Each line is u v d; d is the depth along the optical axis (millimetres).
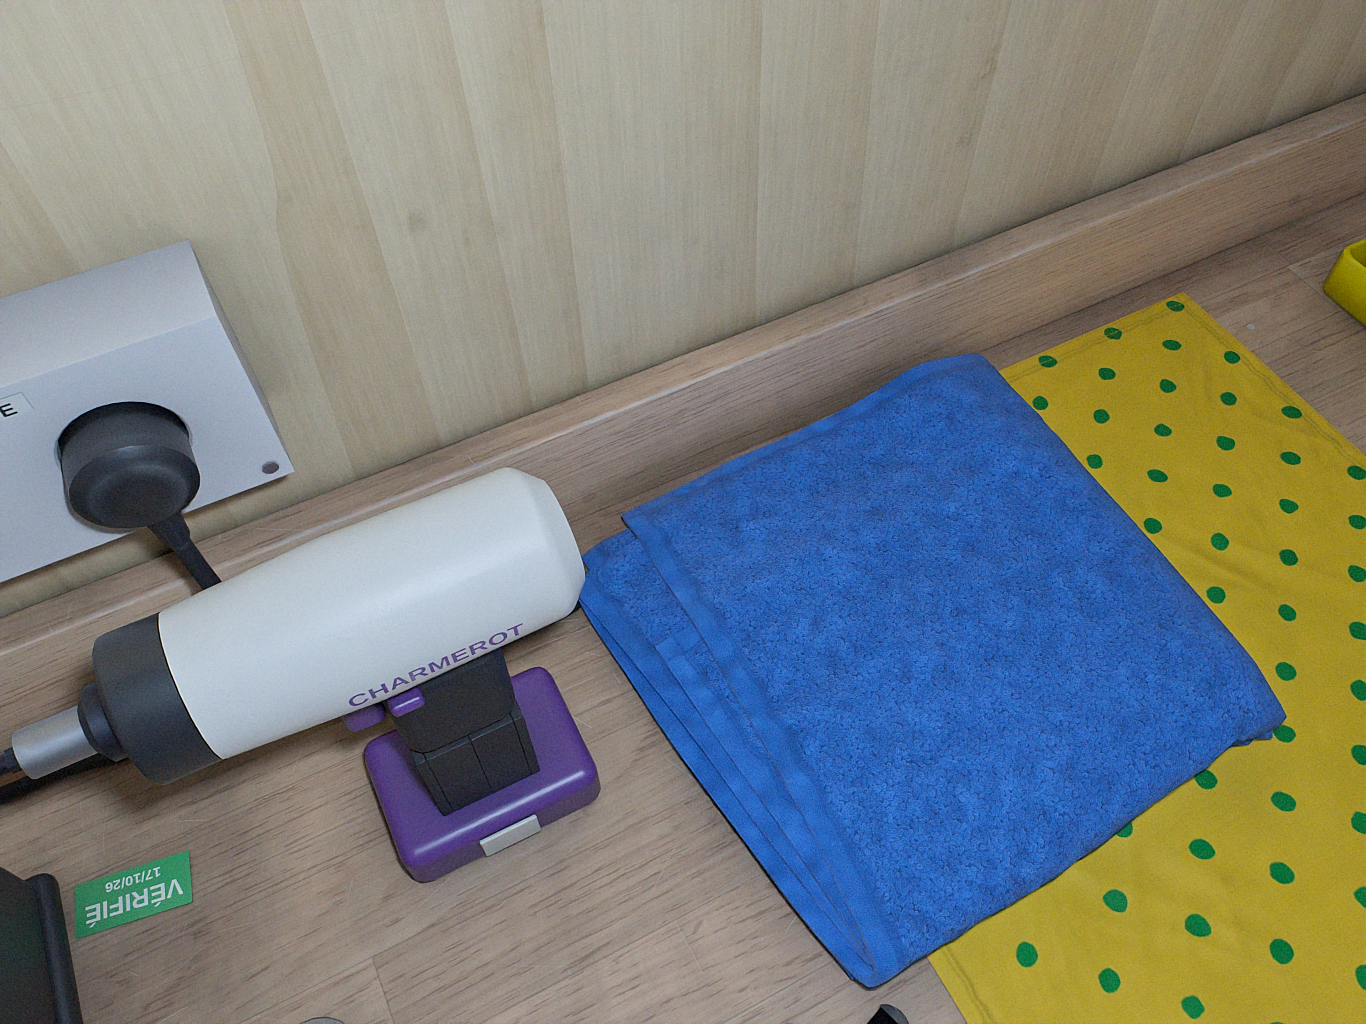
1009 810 428
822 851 421
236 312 390
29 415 335
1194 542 538
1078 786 433
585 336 483
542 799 438
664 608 495
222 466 387
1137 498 553
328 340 419
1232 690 449
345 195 376
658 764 476
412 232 400
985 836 422
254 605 310
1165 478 560
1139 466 565
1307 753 475
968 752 442
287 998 423
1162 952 428
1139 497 553
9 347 333
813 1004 419
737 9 394
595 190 425
